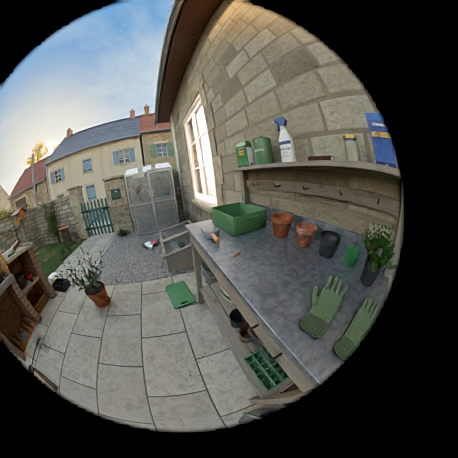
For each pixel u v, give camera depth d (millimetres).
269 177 815
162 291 1500
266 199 892
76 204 3433
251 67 507
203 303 1239
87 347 609
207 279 1480
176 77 1710
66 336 632
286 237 598
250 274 423
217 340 775
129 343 775
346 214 303
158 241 3006
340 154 274
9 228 1697
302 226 516
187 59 1212
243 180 1047
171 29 511
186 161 2837
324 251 341
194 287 1509
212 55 775
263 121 695
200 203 2428
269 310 255
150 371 509
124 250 2720
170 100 2580
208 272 1418
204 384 377
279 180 730
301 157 518
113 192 3621
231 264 507
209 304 972
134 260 2292
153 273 1881
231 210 1054
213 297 1042
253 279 394
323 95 204
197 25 444
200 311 1138
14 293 460
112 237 3585
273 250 524
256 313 266
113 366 492
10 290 439
